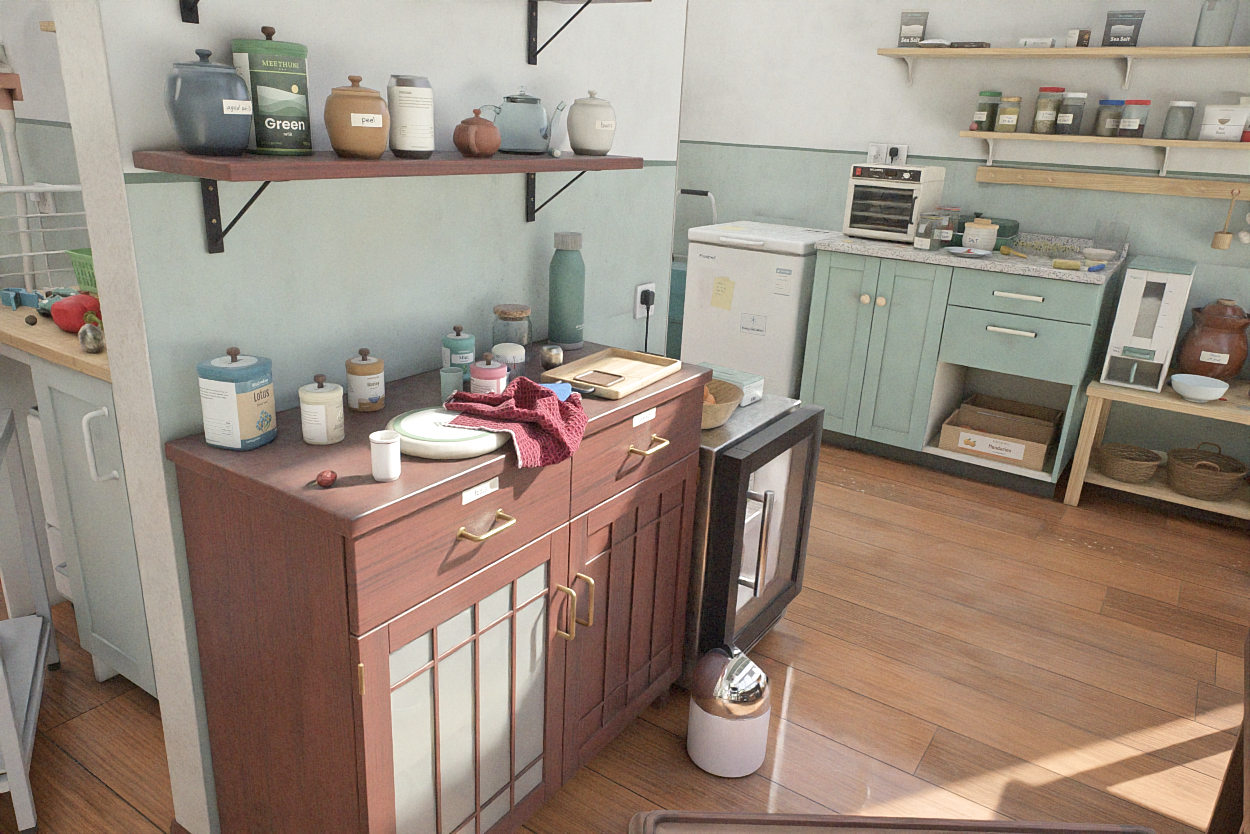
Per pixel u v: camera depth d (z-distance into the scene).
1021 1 3.452
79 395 1.693
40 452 2.134
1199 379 3.102
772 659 2.252
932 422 3.560
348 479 1.173
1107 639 2.426
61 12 1.121
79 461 1.778
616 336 2.201
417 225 1.576
